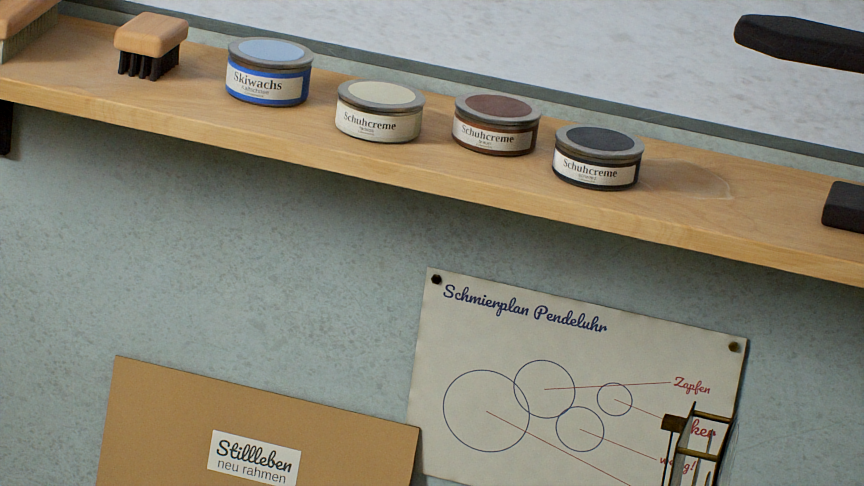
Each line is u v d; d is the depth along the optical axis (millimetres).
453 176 1993
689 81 2133
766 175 2092
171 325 2351
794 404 2204
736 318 2192
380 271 2272
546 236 2216
